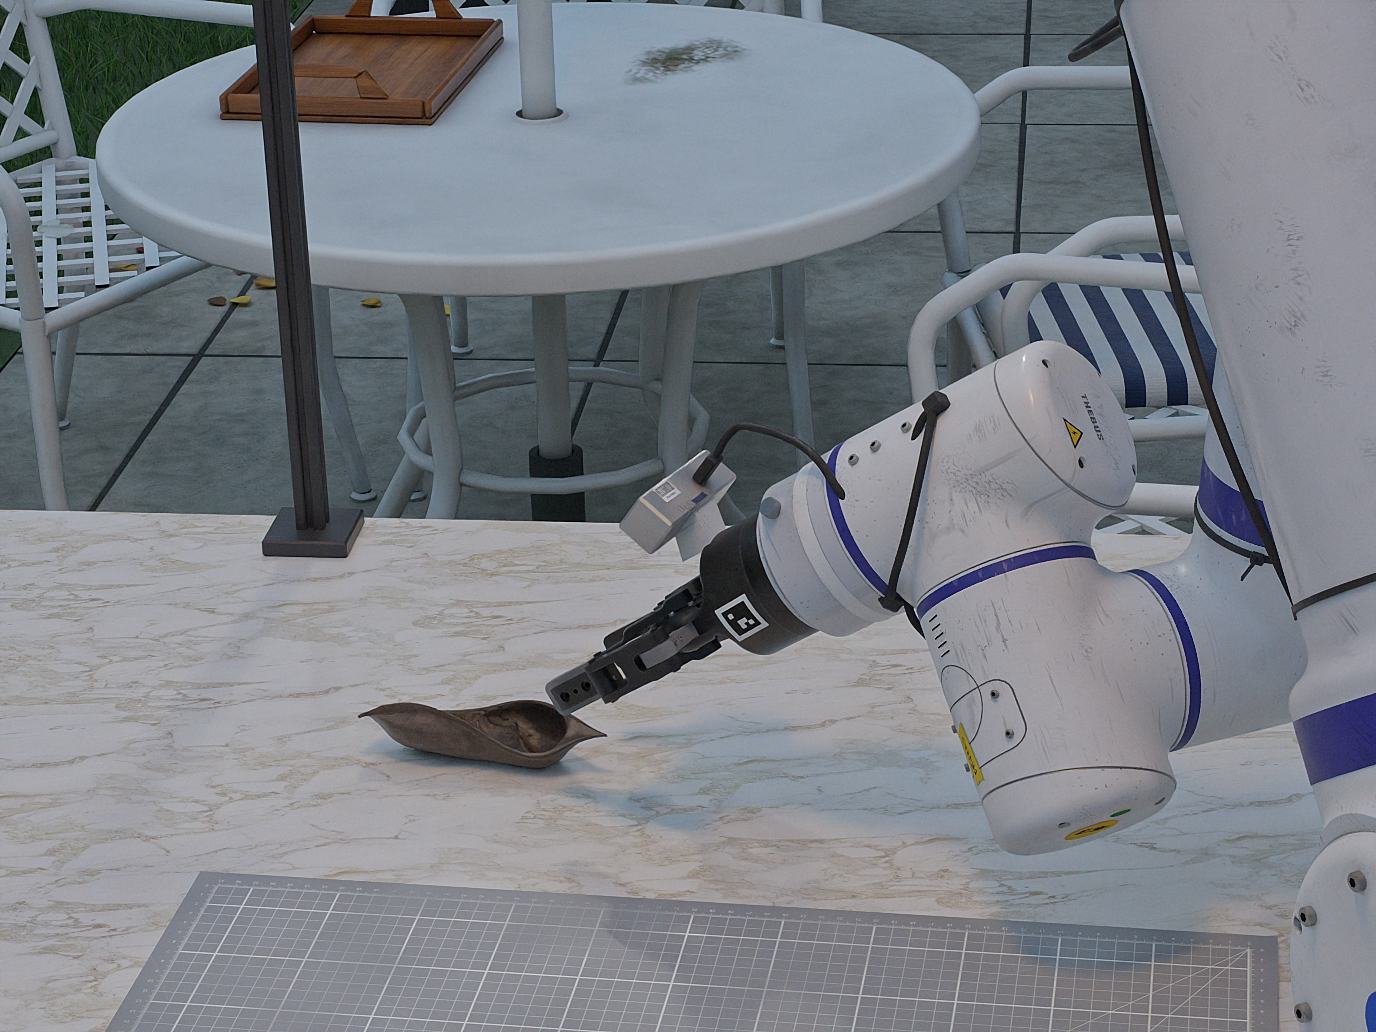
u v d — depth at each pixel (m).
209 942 1.738
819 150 3.348
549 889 1.786
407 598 2.142
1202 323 3.530
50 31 6.550
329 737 1.961
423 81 3.603
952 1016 1.651
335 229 3.154
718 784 1.892
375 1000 1.680
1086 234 3.243
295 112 2.112
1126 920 1.739
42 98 4.314
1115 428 1.703
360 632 2.096
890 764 1.909
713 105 3.509
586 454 4.415
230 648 2.079
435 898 1.775
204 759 1.939
